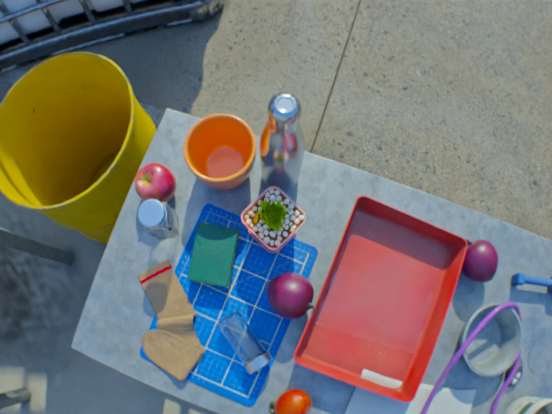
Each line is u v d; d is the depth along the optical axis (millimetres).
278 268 689
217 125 686
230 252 665
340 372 631
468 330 653
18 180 881
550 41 1577
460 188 1375
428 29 1566
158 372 644
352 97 1471
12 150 880
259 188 730
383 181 733
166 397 1193
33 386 1187
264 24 1564
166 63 1518
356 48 1532
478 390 625
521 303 666
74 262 1311
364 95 1473
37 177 1003
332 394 633
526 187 1375
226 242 669
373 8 1592
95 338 658
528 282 649
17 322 1249
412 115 1452
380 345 648
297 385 638
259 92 1477
